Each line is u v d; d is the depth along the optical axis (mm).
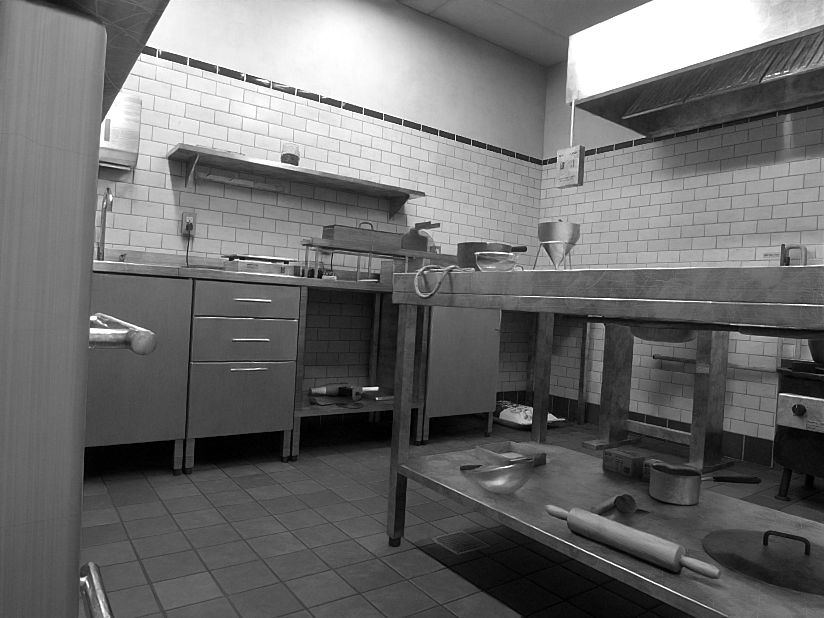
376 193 3556
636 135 3869
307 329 3407
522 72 4387
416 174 3831
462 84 4035
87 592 360
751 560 1173
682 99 3216
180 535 1816
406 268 3310
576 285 1249
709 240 3431
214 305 2447
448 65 3952
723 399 3015
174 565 1613
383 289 2945
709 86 3126
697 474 1621
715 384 2953
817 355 2505
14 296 97
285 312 2643
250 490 2285
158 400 2328
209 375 2448
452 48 3967
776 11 2332
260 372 2584
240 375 2529
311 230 3393
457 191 4050
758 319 938
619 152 3975
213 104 3020
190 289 2385
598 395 4040
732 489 2661
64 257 101
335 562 1699
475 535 1965
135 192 2815
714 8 2549
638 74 2862
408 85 3760
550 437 3581
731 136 3343
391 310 3499
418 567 1698
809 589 1071
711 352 2912
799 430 2434
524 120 4422
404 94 3745
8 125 95
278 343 2629
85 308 104
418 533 1955
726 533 1331
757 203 3211
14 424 98
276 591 1507
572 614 1475
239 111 3104
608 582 1668
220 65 3032
